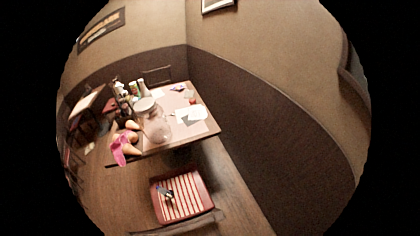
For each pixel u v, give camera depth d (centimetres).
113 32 98.7
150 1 93.2
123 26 103.0
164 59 184.6
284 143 48.5
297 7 17.8
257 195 86.1
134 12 94.8
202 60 125.5
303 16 18.7
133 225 60.2
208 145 142.1
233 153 116.5
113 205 68.9
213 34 83.5
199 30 108.5
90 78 120.6
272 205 65.3
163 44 165.0
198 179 67.9
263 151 66.6
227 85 88.0
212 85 119.0
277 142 53.1
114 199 75.2
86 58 89.1
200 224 24.6
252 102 64.9
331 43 14.9
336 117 22.6
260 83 53.8
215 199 94.4
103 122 164.8
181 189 62.0
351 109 15.6
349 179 12.8
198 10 91.2
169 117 71.9
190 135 61.5
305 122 35.2
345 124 19.0
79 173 73.3
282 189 53.8
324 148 27.8
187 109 78.2
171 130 63.7
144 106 41.6
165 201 55.1
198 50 128.3
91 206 46.4
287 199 49.5
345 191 12.5
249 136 78.4
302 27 22.3
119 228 48.4
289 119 42.8
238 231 69.4
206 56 110.3
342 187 15.5
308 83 30.8
